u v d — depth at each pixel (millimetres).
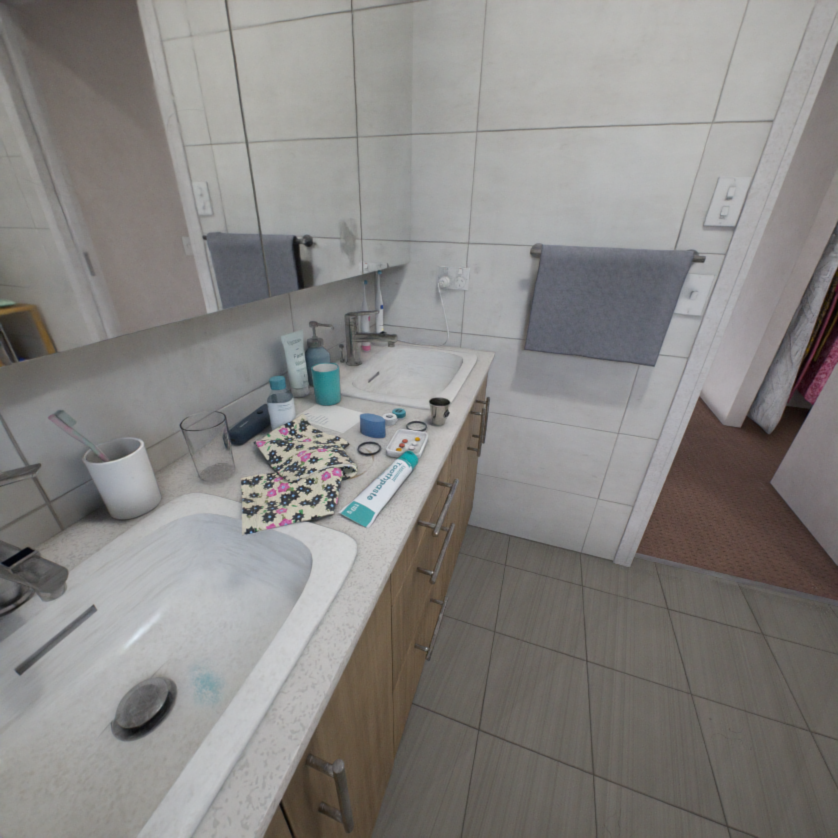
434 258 1292
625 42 919
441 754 997
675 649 1258
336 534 539
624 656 1235
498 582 1483
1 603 422
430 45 1046
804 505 1825
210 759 310
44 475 513
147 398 636
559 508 1562
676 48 896
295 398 961
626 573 1533
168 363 663
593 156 1036
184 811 282
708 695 1133
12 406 468
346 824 431
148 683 458
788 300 2291
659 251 1022
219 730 328
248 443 766
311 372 907
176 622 539
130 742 417
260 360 885
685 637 1296
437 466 708
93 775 390
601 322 1134
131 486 547
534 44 975
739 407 2631
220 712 444
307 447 705
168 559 561
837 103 2057
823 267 2215
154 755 407
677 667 1206
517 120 1055
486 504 1676
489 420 1491
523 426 1455
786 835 866
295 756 322
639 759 993
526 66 999
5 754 390
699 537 1719
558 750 1008
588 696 1129
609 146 1016
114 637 496
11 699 401
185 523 568
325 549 513
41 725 417
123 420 604
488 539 1684
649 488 1385
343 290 1193
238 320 801
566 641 1277
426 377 1342
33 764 393
